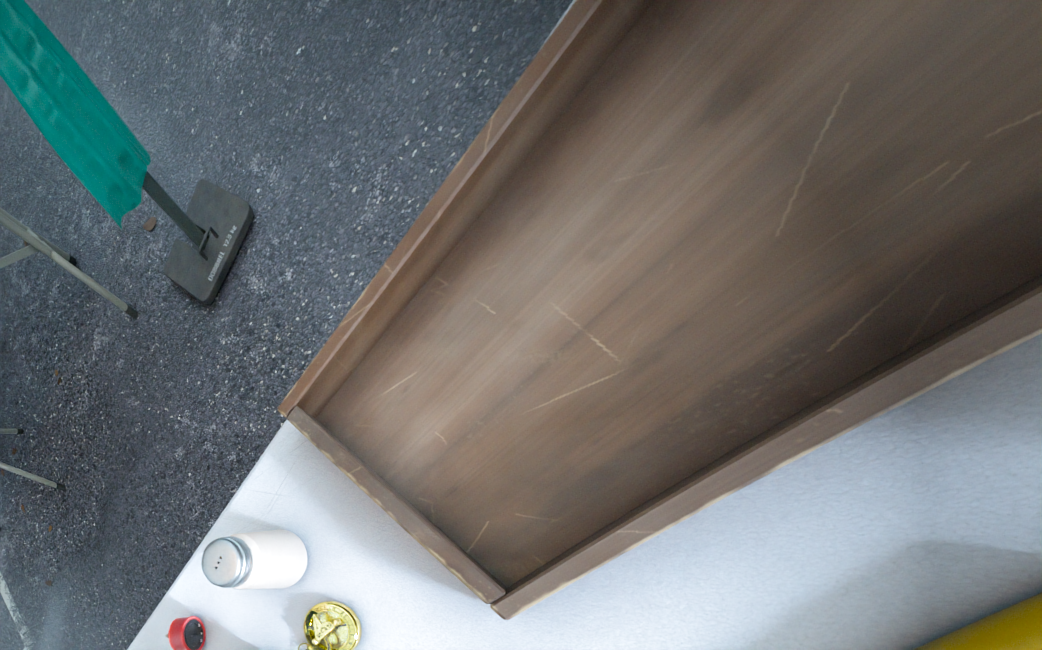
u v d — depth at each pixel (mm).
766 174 199
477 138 226
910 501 186
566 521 241
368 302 263
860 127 187
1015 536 176
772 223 198
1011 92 173
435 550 247
